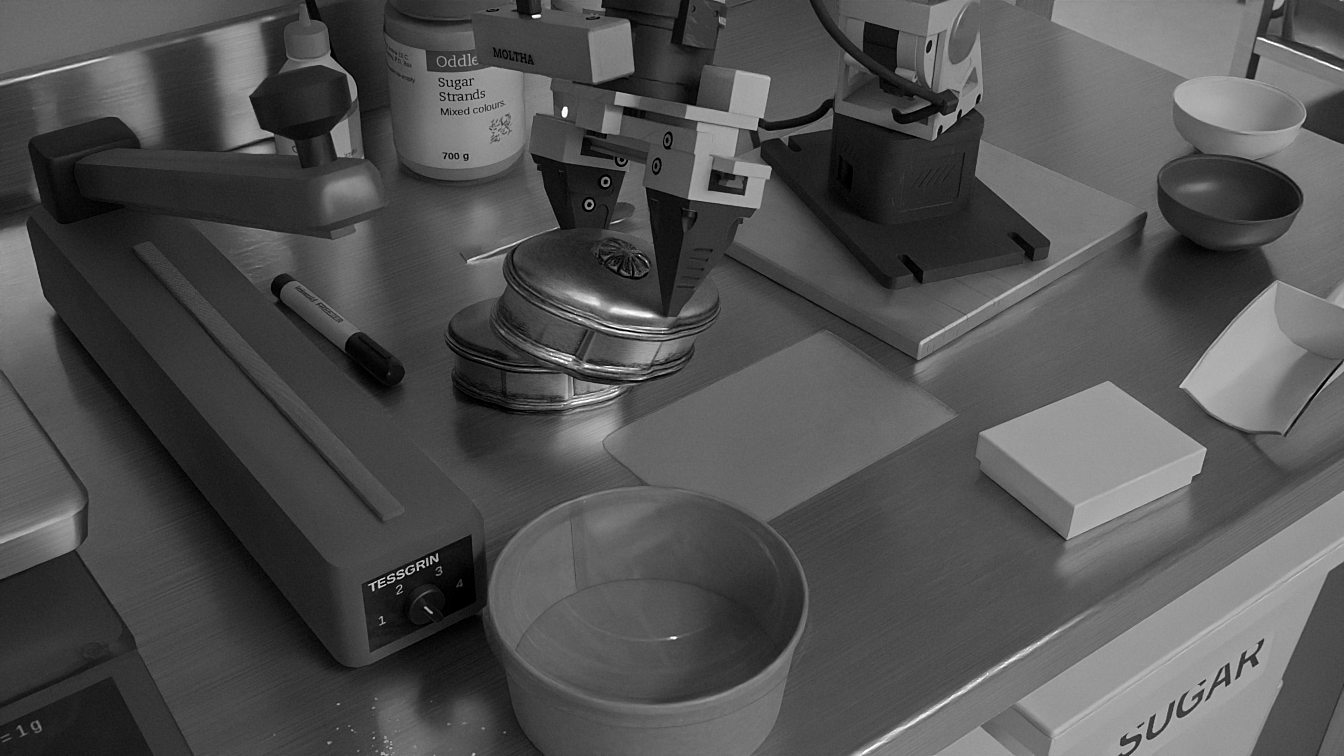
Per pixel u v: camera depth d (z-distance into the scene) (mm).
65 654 696
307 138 665
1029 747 1027
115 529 856
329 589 736
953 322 1011
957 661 786
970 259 1056
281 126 654
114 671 688
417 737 739
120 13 1132
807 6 1476
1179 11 3774
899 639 797
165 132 1177
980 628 805
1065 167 1220
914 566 842
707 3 747
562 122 820
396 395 961
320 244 1106
